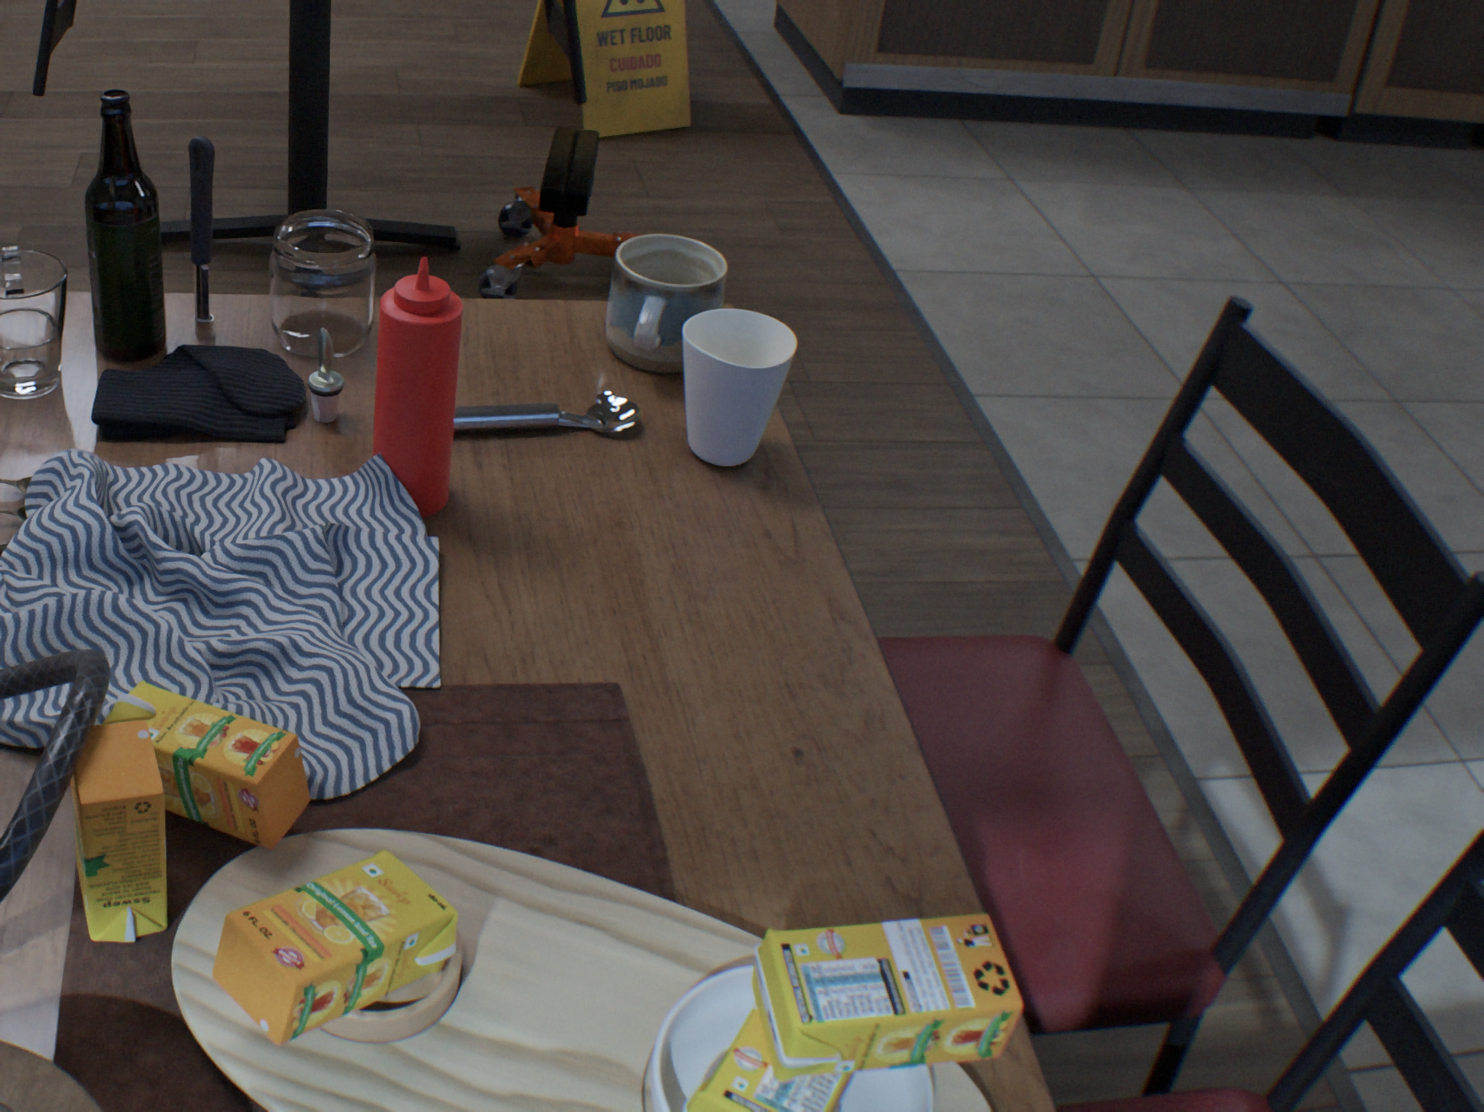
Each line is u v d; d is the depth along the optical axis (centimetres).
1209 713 189.7
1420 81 340.0
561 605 101.1
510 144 347.5
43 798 72.0
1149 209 321.6
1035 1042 149.3
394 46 401.2
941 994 60.1
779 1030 61.3
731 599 101.2
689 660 96.3
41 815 71.7
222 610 99.5
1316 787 176.6
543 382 124.4
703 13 426.3
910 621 208.6
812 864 81.7
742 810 85.4
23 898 81.0
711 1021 70.6
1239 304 114.3
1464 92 340.4
